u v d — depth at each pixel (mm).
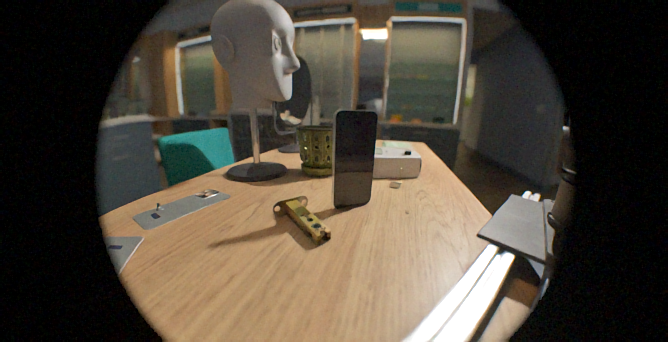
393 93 2523
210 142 1009
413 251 254
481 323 154
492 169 3634
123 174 1371
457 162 4068
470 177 3116
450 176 562
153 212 315
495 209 2048
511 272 210
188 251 235
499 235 221
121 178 1356
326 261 234
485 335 142
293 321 161
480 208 371
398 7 2224
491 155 4172
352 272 218
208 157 995
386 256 244
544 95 2488
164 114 3252
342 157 334
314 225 279
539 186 2573
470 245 263
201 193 403
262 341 142
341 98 2862
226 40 386
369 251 253
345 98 2849
